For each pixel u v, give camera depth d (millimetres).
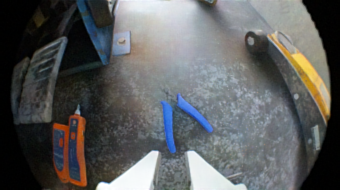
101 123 223
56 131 175
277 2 334
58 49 105
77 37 265
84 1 110
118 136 218
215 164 213
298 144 234
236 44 341
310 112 187
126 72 269
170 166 207
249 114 258
